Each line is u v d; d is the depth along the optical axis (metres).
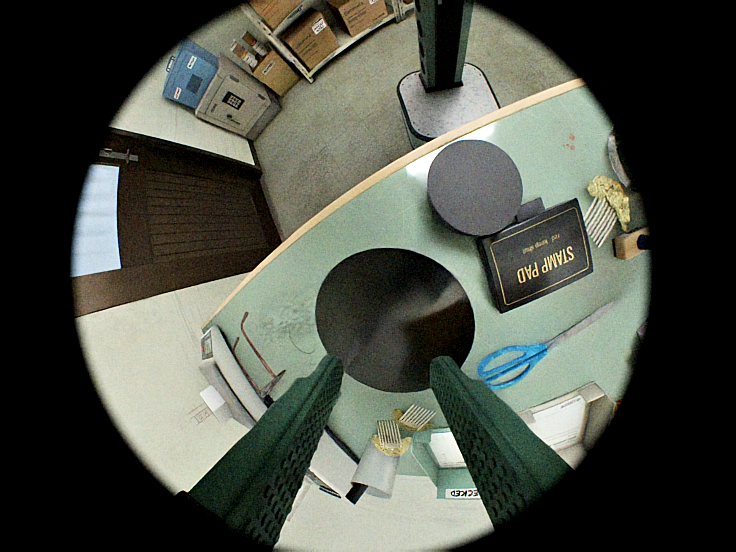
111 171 0.280
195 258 0.627
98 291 0.208
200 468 0.245
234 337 0.353
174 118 0.540
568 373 0.105
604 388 0.079
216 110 0.716
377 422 0.219
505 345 0.137
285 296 0.237
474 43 0.451
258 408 0.341
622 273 0.068
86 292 0.173
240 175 1.062
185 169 0.648
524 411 0.129
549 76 0.345
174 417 0.281
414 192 0.148
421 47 0.312
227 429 0.403
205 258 0.678
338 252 0.189
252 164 1.151
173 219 0.564
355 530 0.144
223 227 0.840
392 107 0.770
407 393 0.193
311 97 0.932
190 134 0.651
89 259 0.209
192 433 0.298
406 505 0.176
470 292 0.145
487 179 0.097
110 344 0.205
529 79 0.409
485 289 0.139
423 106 0.517
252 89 0.738
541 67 0.345
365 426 0.240
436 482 0.171
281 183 1.170
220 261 0.753
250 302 0.281
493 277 0.120
